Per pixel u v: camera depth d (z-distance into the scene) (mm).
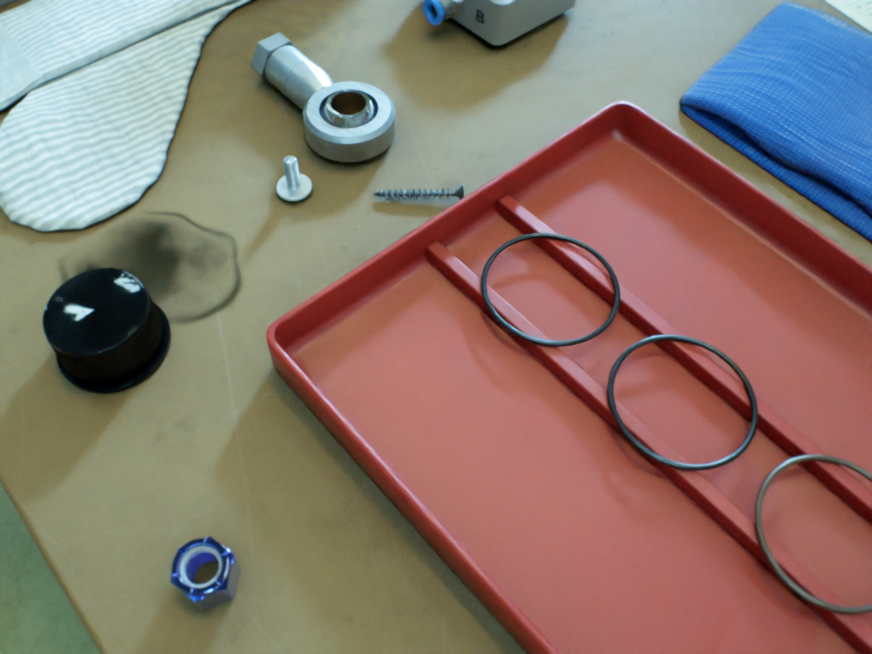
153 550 241
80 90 363
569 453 260
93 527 245
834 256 295
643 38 404
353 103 346
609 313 294
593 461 258
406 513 241
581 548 241
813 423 268
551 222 320
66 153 333
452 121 361
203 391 275
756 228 318
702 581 235
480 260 308
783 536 243
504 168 344
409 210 328
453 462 257
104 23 389
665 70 389
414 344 284
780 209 304
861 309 296
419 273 303
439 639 228
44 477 254
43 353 283
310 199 331
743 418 268
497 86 377
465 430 264
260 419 269
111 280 274
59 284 302
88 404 271
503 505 249
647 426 266
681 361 280
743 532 237
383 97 343
